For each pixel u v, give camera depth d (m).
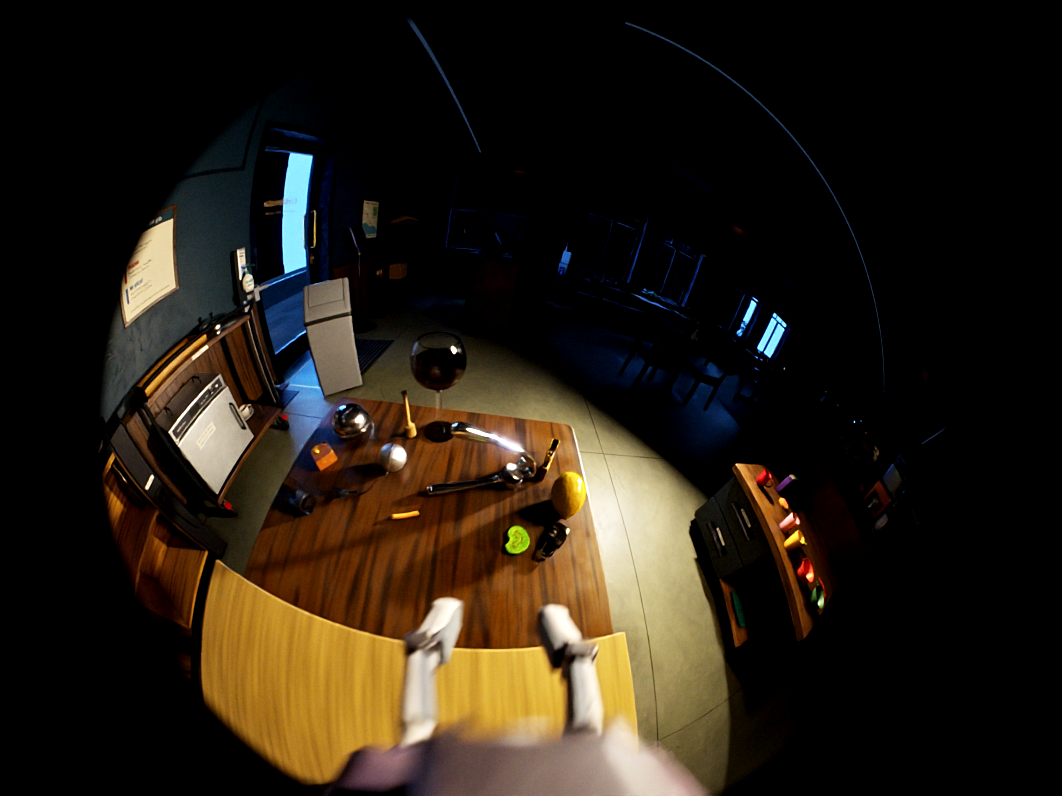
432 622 0.070
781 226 1.288
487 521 0.371
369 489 0.356
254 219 0.515
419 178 2.543
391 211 2.308
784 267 1.882
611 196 3.018
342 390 1.572
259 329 1.039
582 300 4.035
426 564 0.297
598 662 0.214
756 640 0.472
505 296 2.366
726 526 0.946
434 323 2.815
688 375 3.364
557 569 0.329
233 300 0.683
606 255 3.910
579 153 2.256
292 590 0.191
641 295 4.210
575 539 0.372
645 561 1.069
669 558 1.089
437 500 0.379
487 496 0.406
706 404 2.513
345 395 1.563
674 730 0.311
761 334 4.538
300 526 0.268
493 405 1.798
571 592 0.303
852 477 0.585
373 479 0.376
